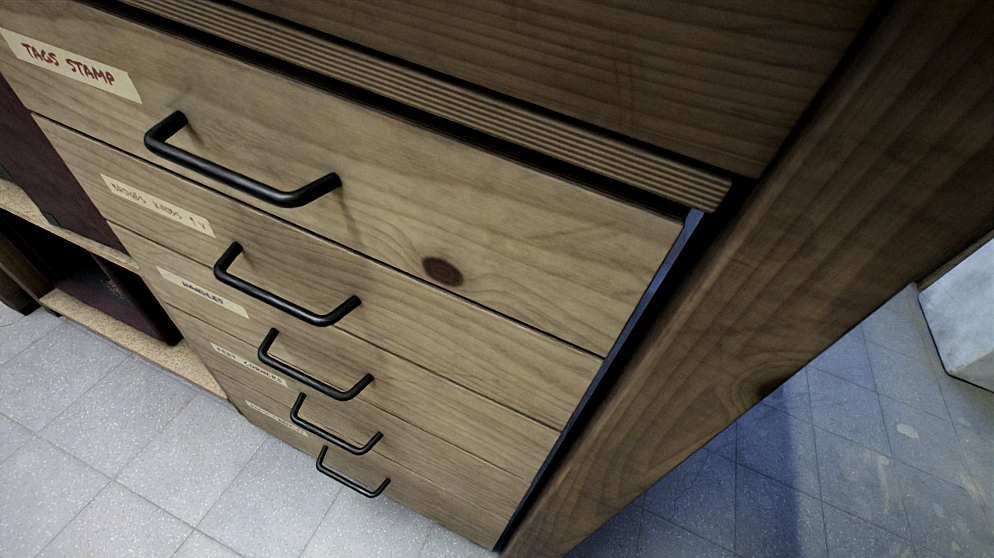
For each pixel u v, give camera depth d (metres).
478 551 0.822
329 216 0.306
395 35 0.196
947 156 0.138
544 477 0.550
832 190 0.158
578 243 0.234
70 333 0.987
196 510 0.800
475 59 0.188
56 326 0.993
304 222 0.323
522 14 0.169
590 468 0.382
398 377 0.440
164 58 0.266
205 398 0.935
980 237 1.389
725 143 0.171
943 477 1.064
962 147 0.135
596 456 0.363
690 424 0.283
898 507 0.997
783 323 0.204
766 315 0.205
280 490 0.841
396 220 0.281
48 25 0.289
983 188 0.140
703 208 0.192
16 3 0.287
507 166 0.220
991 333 1.196
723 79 0.157
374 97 0.240
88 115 0.343
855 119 0.141
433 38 0.190
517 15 0.170
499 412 0.403
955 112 0.131
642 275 0.232
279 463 0.872
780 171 0.163
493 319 0.311
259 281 0.419
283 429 0.782
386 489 0.776
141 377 0.945
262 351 0.462
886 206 0.155
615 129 0.185
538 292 0.273
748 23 0.144
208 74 0.260
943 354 1.315
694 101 0.166
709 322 0.221
